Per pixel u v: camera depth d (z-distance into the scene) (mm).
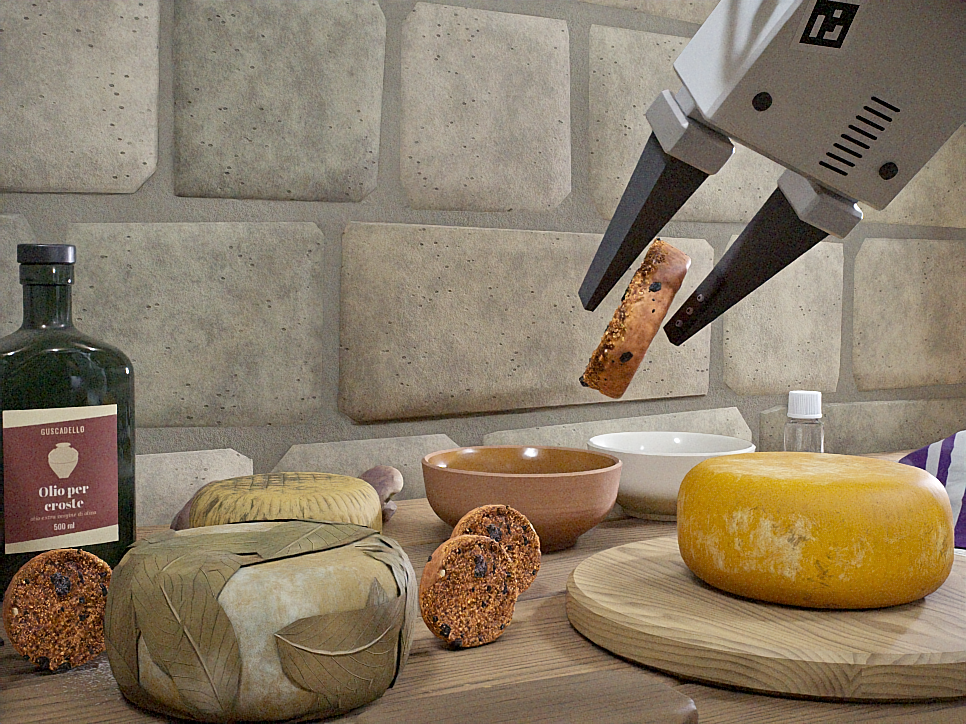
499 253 1148
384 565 579
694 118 399
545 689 466
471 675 626
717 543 676
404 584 584
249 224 1023
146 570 559
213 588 540
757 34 376
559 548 911
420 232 1104
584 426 1214
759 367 1331
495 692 462
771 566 654
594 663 647
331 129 1052
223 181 1007
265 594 540
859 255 1404
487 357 1148
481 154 1132
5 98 915
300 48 1033
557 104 1173
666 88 1241
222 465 1022
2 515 748
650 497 999
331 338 1070
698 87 394
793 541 649
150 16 967
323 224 1060
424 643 680
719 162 405
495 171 1141
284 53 1026
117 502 788
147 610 550
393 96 1087
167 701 552
